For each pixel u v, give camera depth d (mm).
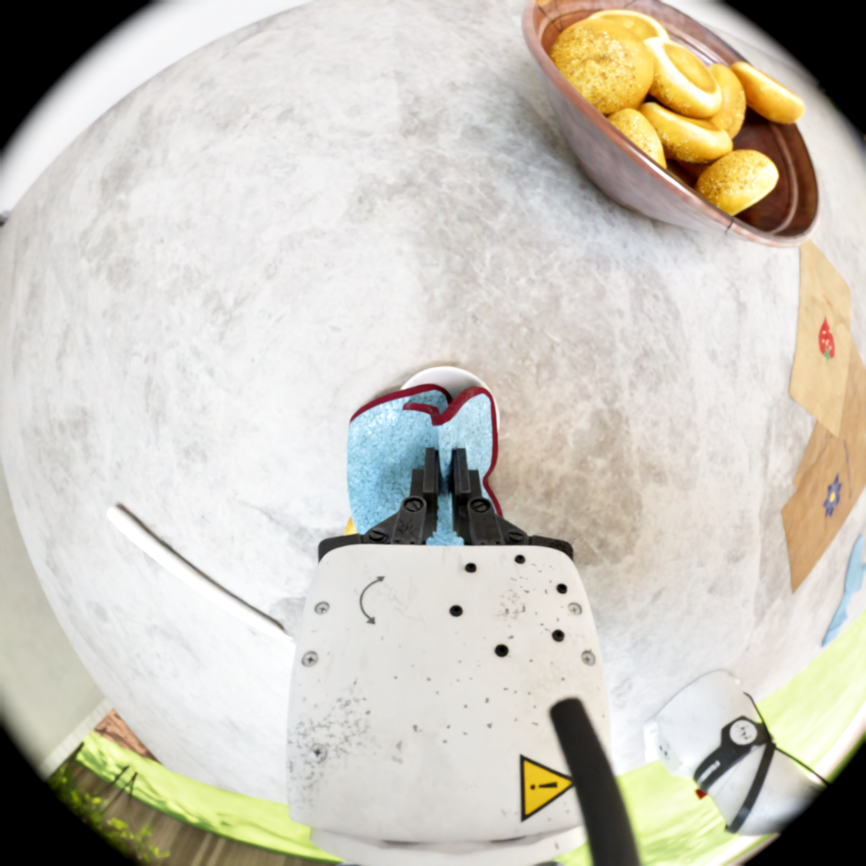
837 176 193
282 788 347
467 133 223
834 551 283
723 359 249
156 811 2109
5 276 225
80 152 202
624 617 285
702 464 263
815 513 270
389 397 218
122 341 249
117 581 289
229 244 238
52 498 276
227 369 254
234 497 269
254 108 214
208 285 243
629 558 275
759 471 264
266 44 195
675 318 245
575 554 274
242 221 235
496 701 68
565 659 78
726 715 233
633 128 134
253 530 273
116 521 254
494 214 236
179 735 336
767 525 273
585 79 121
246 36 189
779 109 86
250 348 251
